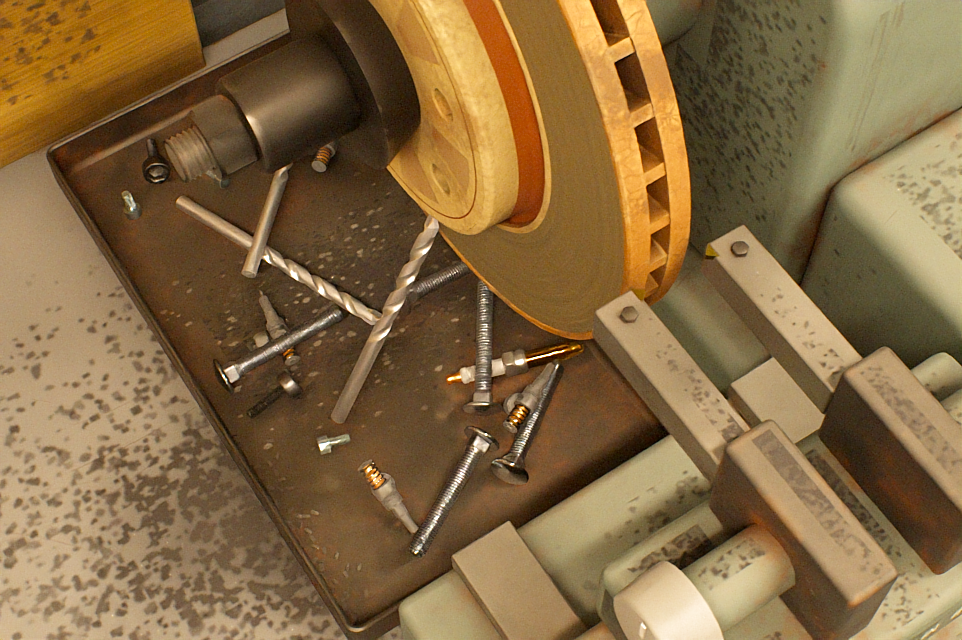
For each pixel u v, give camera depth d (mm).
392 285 902
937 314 671
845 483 596
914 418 549
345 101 643
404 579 833
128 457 873
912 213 686
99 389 894
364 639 807
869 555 524
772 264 604
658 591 531
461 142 627
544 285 700
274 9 1065
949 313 666
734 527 575
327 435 876
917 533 570
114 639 822
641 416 880
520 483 851
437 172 683
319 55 640
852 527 530
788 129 671
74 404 890
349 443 873
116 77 967
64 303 923
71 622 826
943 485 538
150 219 948
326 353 901
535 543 691
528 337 906
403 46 630
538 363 881
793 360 592
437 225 788
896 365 561
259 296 921
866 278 707
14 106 936
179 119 985
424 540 835
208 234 942
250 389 890
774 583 542
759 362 786
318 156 956
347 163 967
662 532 588
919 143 705
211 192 957
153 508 857
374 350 840
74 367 902
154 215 949
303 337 886
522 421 857
